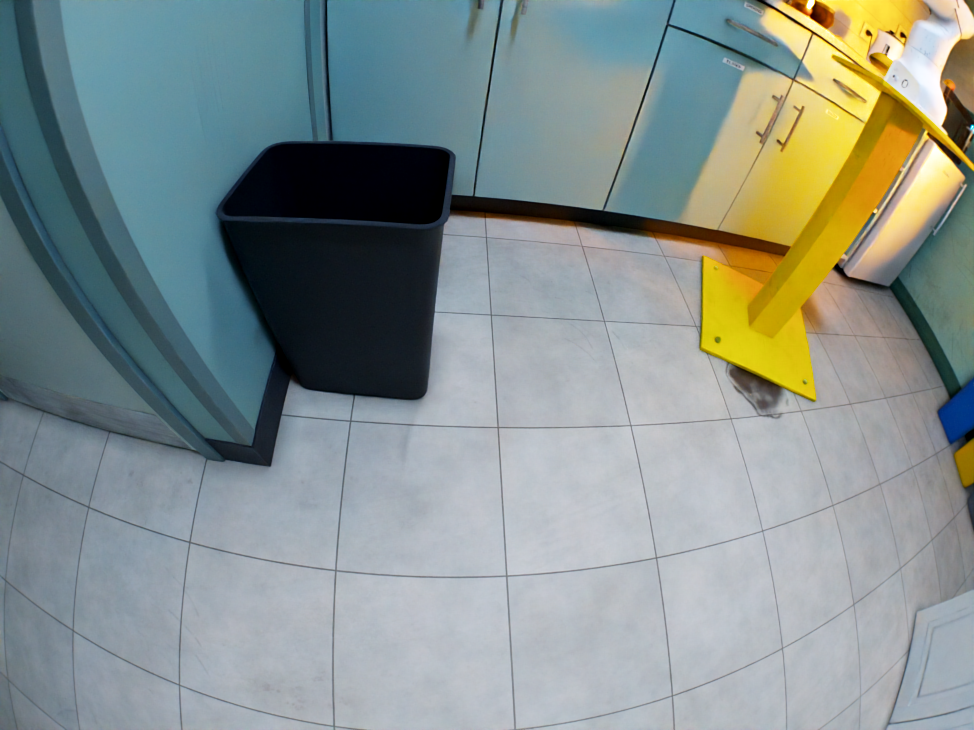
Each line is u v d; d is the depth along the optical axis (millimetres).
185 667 387
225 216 445
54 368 428
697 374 969
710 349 1015
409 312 598
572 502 728
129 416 549
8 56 96
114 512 529
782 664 483
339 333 641
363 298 573
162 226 348
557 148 1031
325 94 864
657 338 1031
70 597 366
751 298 1191
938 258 1176
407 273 533
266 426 674
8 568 308
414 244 493
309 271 526
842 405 959
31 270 265
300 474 688
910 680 298
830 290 1359
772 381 980
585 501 732
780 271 990
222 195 478
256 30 452
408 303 582
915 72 397
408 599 576
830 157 980
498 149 1031
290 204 663
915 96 413
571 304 1066
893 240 1208
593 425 844
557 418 845
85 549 451
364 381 766
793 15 640
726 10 688
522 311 1027
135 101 254
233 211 489
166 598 463
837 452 846
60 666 240
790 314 998
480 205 1256
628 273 1184
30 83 125
